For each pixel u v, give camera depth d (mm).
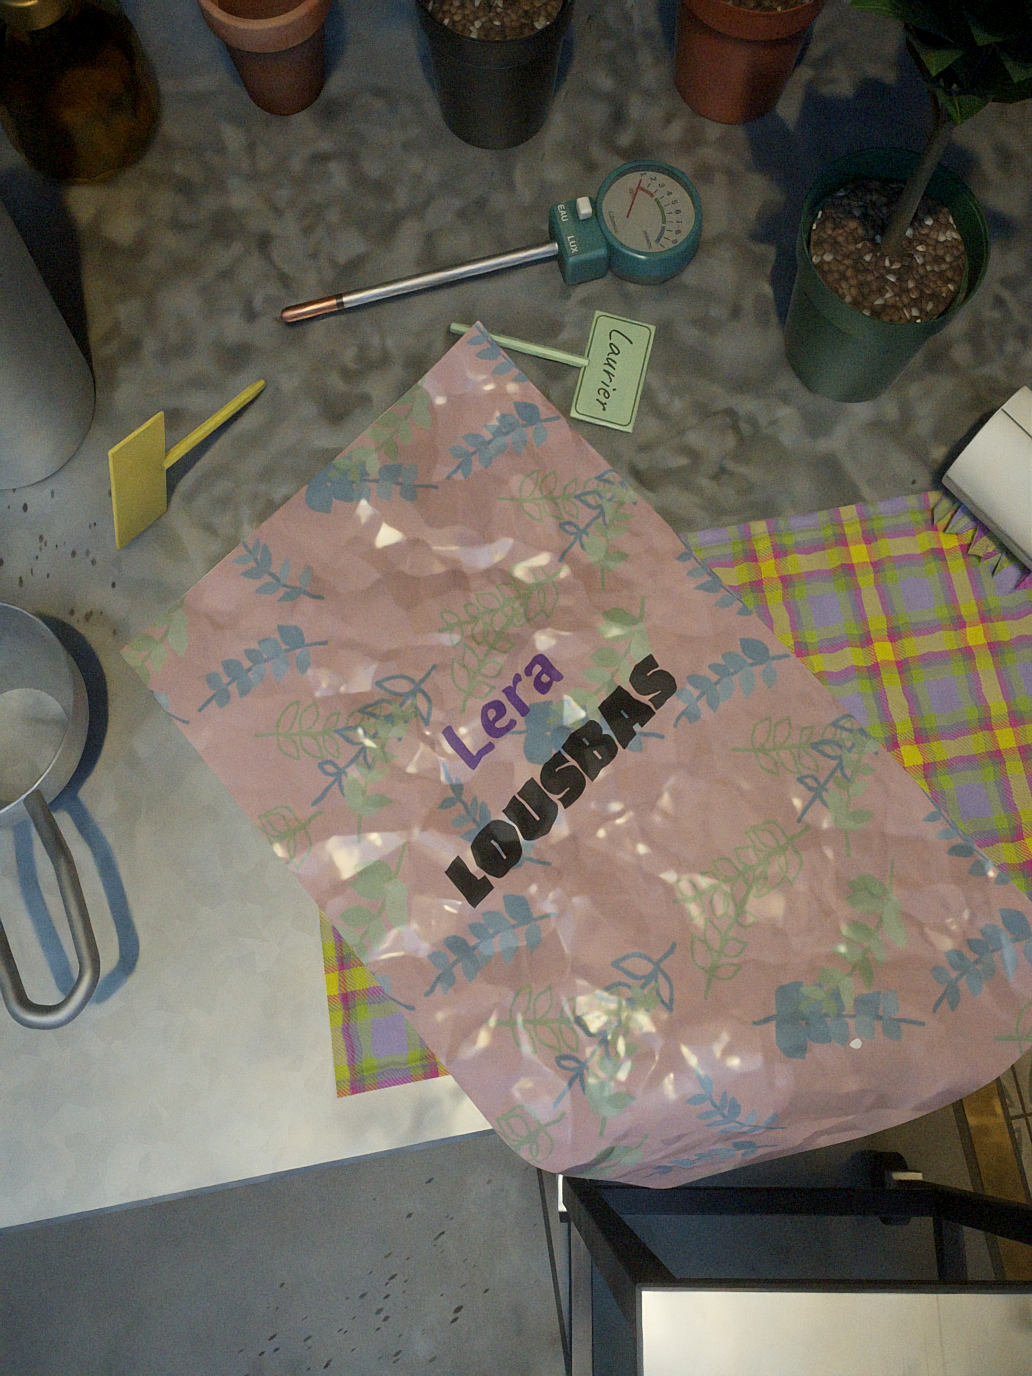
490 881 483
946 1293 525
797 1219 1241
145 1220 1229
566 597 523
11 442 504
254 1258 1219
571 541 532
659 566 528
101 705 506
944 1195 1045
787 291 579
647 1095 459
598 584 525
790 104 615
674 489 544
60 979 470
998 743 507
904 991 472
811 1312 521
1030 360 569
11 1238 1221
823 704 509
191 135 601
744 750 502
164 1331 1197
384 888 481
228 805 493
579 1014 467
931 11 388
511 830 490
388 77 615
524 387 555
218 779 497
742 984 471
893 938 479
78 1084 458
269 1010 468
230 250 580
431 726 503
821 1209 1058
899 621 524
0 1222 442
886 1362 516
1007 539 514
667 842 489
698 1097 461
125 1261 1216
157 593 523
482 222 588
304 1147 452
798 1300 523
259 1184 1242
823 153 605
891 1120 486
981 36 364
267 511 536
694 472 546
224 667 511
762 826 492
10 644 491
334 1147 452
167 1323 1199
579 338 568
